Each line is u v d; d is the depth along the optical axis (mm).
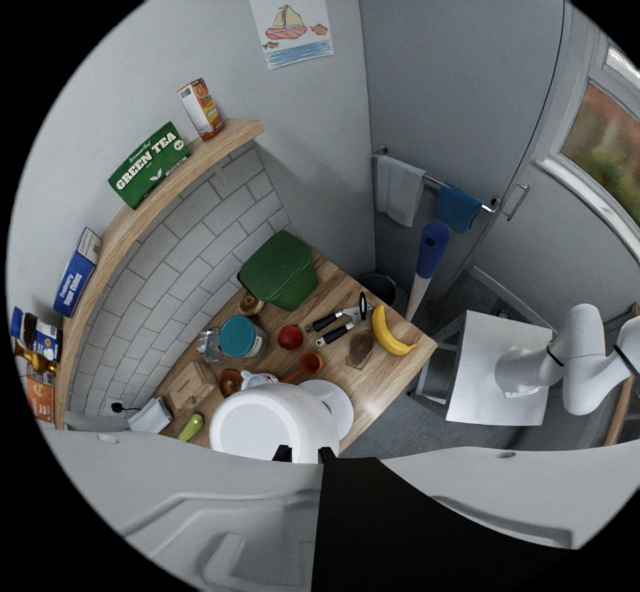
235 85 263
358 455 1068
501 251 1192
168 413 439
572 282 834
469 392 539
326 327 587
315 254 706
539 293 1123
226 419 180
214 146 223
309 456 175
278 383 298
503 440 961
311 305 622
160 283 396
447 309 1483
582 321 257
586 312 257
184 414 465
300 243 518
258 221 572
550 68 132
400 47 317
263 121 382
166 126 163
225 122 292
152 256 344
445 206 629
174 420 450
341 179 746
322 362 526
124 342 335
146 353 423
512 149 375
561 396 771
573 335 269
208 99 202
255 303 608
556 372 321
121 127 130
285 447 80
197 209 392
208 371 516
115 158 158
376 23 268
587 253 653
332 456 72
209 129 238
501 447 937
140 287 344
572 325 280
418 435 1098
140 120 158
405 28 252
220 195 424
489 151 432
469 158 497
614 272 528
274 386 261
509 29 114
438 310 1488
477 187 554
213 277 547
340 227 948
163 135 168
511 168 418
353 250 1190
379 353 541
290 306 576
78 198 115
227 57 196
